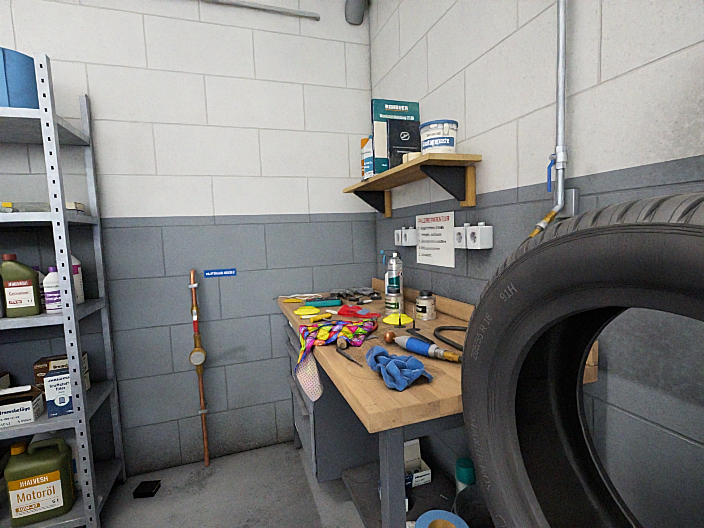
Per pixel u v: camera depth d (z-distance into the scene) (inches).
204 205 72.50
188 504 63.44
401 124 57.41
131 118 67.38
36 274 53.52
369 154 68.93
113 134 66.63
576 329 24.60
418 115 59.67
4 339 63.50
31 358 64.97
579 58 34.39
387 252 65.47
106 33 65.20
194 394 74.40
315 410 58.31
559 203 35.81
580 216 15.89
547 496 24.95
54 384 54.33
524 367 26.92
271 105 75.33
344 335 42.19
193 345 73.67
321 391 44.16
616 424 33.31
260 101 74.57
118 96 66.47
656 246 12.42
